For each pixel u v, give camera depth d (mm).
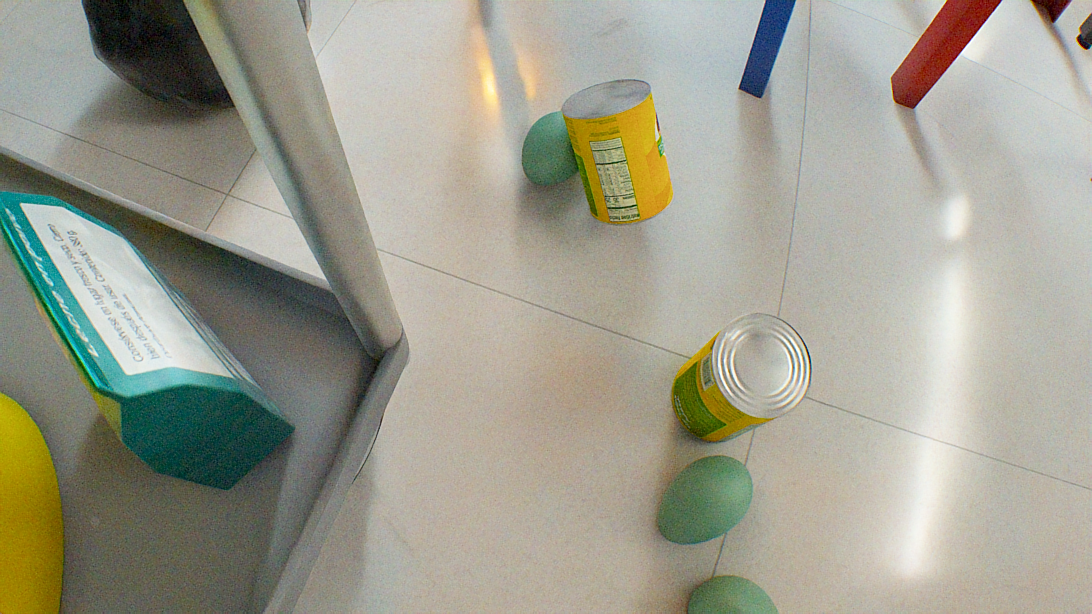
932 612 378
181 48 536
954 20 506
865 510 428
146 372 215
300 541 301
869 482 438
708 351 416
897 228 542
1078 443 417
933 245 530
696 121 612
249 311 385
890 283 517
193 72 563
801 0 690
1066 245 514
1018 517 399
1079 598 349
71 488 337
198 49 542
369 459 484
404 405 502
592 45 665
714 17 679
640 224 563
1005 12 682
